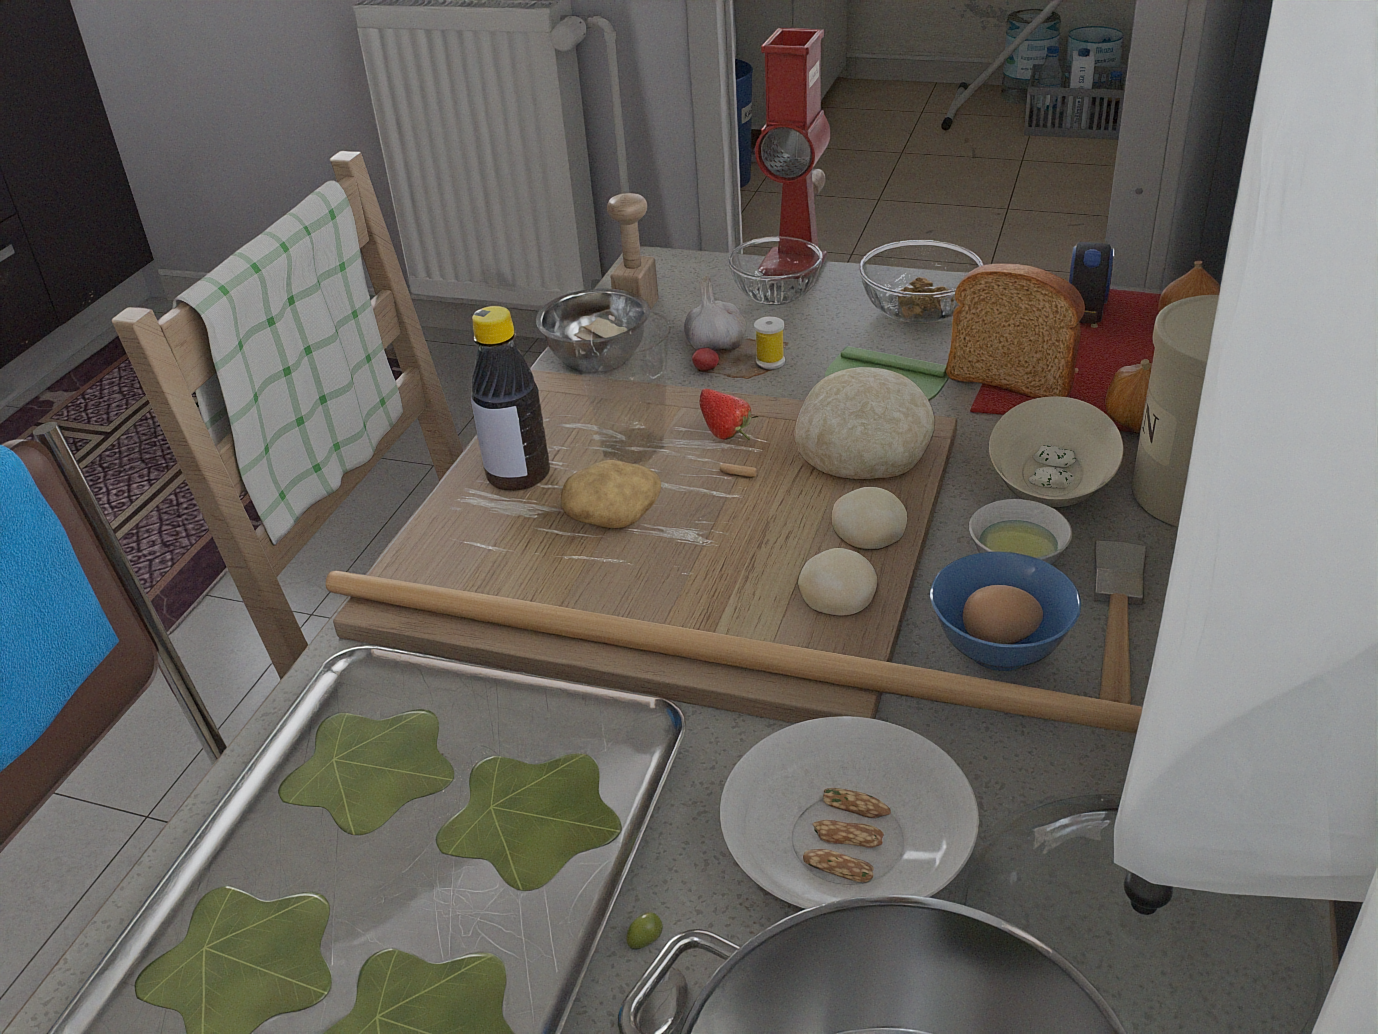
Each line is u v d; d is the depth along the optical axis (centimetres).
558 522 102.9
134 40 275.9
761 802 78.9
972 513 103.2
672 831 79.5
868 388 103.5
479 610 92.5
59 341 292.5
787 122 128.8
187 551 231.8
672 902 75.3
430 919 75.0
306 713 88.6
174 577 225.9
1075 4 380.4
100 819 182.7
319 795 83.2
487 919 74.7
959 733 84.5
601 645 90.9
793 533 99.8
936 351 124.0
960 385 118.8
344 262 138.0
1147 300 129.0
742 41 352.4
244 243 299.7
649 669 88.6
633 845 76.7
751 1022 63.0
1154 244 147.3
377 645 95.2
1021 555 91.0
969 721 85.2
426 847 79.2
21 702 96.3
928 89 401.3
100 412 273.8
